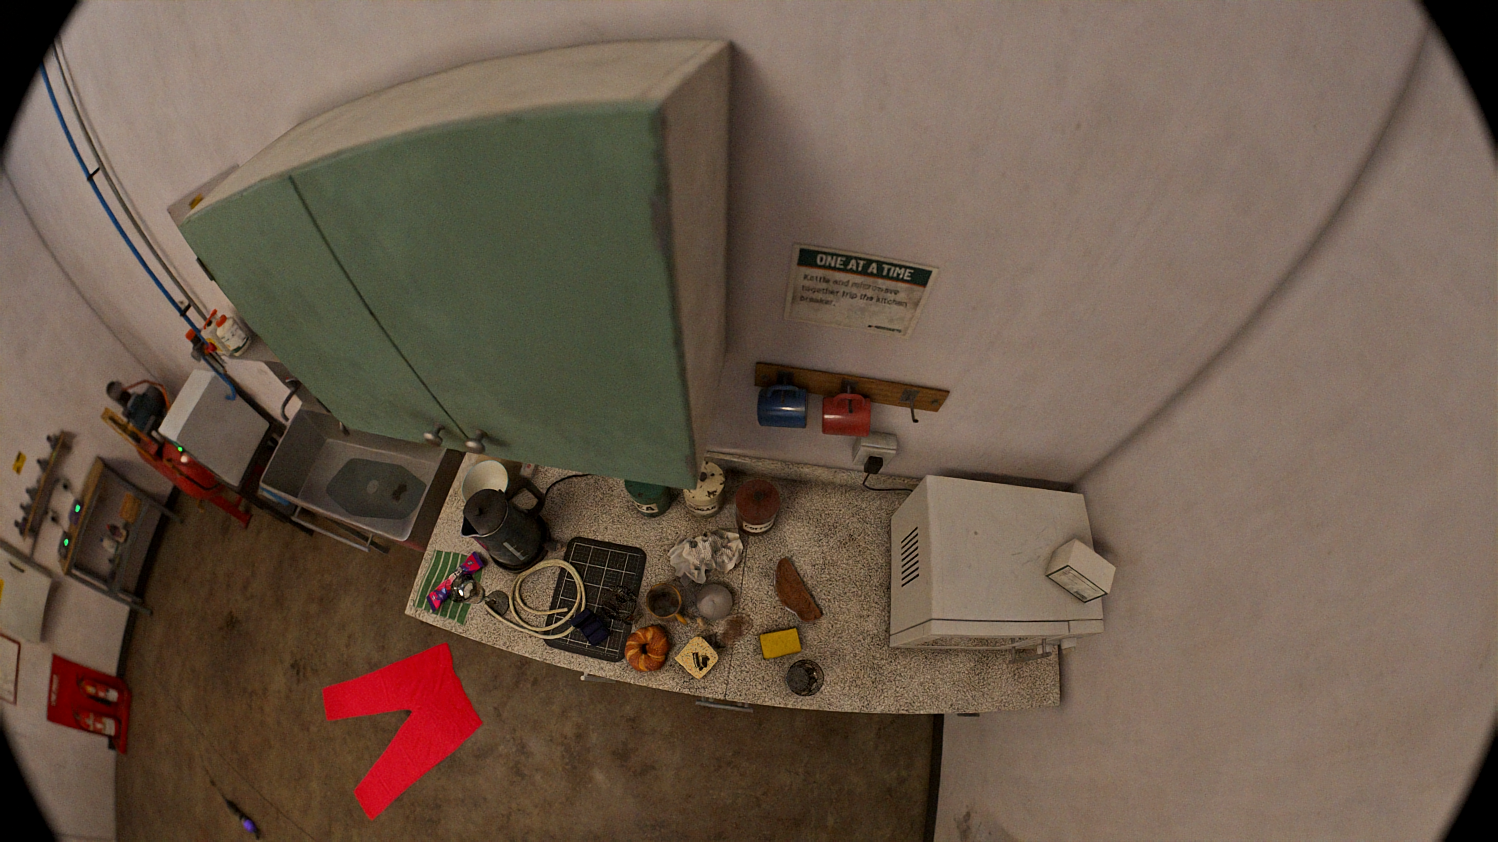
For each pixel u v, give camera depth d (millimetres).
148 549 1410
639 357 441
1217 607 528
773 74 419
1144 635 707
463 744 1446
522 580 1035
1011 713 1126
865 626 1027
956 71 374
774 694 934
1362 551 238
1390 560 181
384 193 276
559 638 968
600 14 358
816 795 1464
